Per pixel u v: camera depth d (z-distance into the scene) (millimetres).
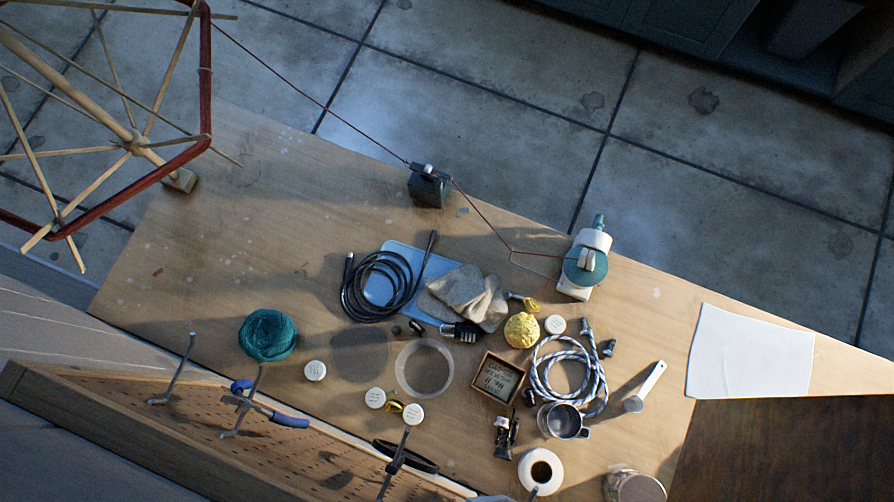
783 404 543
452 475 1080
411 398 1120
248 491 412
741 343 1143
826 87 2183
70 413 428
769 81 2305
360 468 647
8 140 2278
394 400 1102
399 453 512
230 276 1190
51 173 2237
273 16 2430
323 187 1244
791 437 509
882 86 2026
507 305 1169
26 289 1149
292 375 1133
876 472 396
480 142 2260
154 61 2373
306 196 1238
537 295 1174
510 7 2433
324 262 1197
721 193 2192
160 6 2448
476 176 2220
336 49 2383
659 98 2308
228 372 1136
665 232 2151
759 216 2165
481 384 1120
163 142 946
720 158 2233
